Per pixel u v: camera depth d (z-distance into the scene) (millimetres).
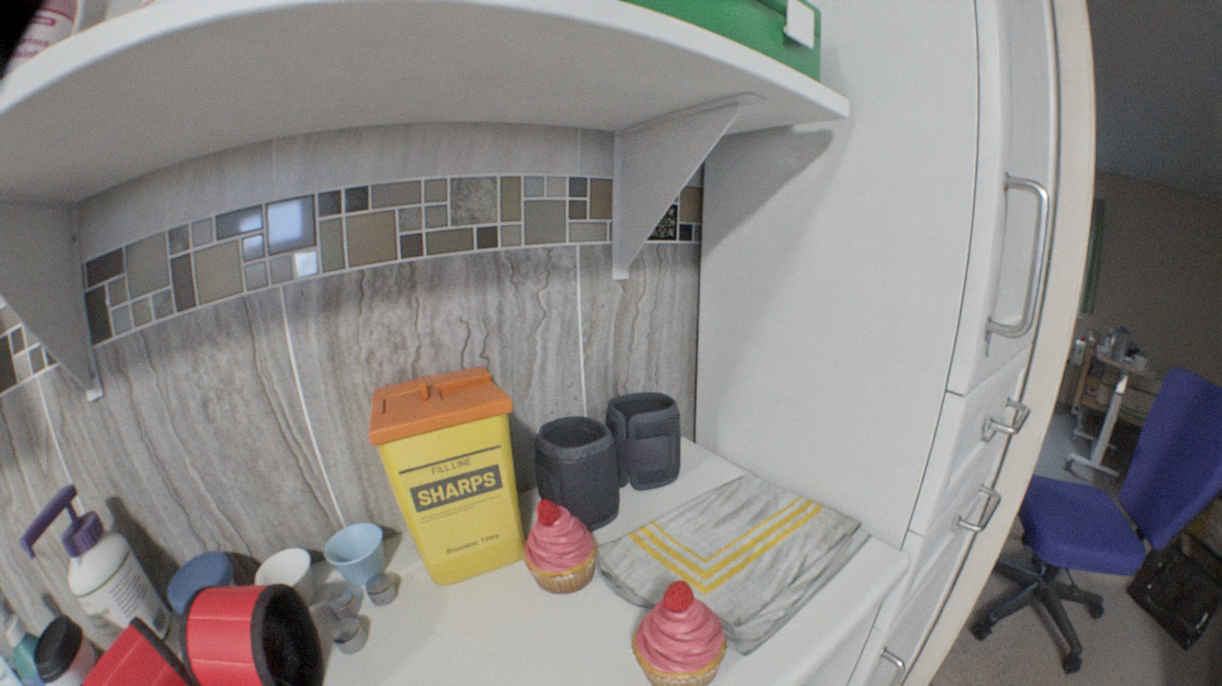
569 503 404
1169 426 957
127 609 112
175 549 196
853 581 373
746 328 508
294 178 217
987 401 434
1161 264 2494
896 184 329
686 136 348
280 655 204
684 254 533
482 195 345
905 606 486
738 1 220
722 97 293
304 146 212
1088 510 1114
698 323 589
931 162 300
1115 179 2582
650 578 366
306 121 185
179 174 133
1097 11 775
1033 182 260
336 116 200
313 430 297
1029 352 651
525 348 433
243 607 162
